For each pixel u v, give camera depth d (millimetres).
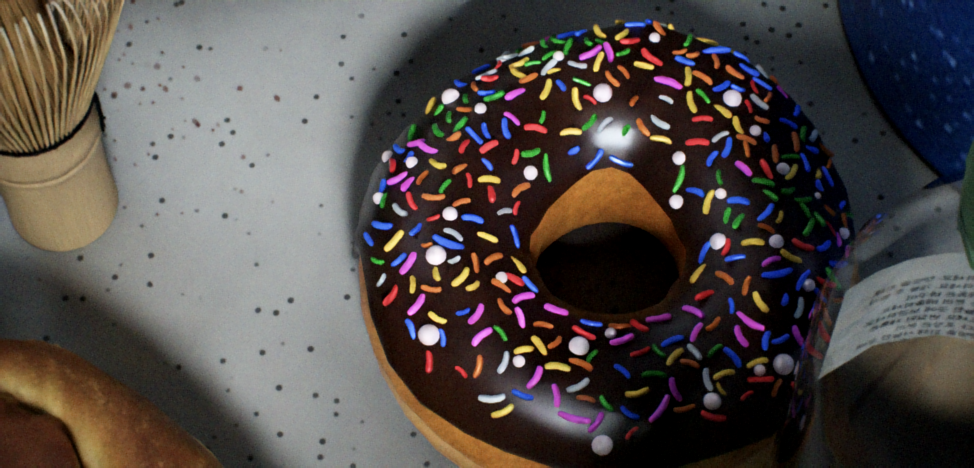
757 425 466
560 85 487
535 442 461
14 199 502
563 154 487
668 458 462
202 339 513
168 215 526
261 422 504
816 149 490
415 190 475
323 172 531
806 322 467
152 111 537
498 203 476
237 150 533
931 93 516
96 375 470
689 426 460
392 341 468
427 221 470
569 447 460
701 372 460
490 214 474
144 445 459
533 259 491
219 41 545
